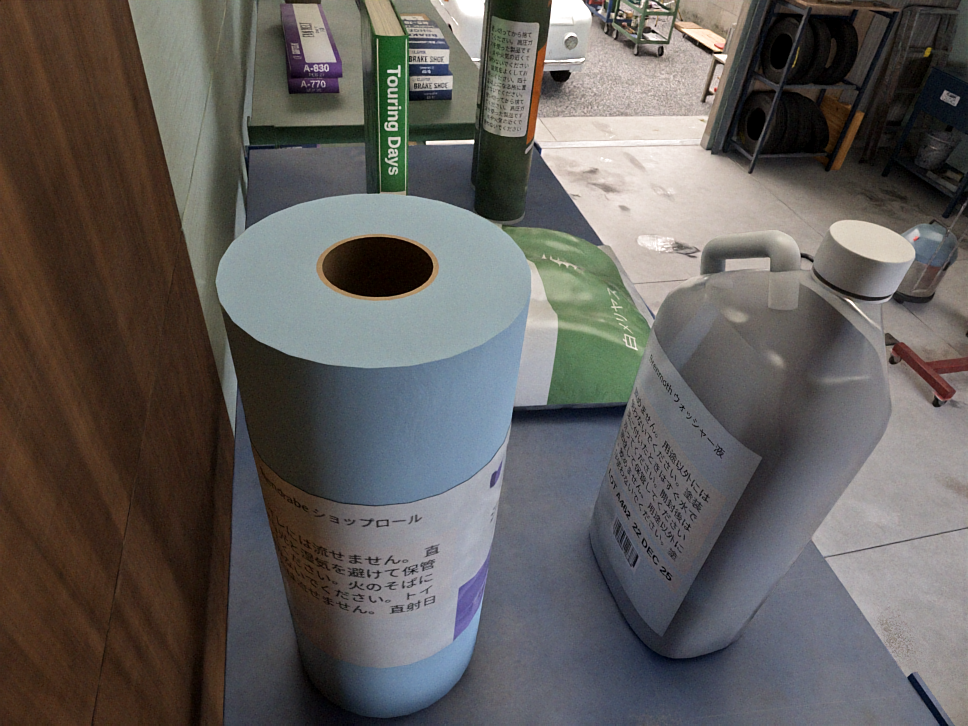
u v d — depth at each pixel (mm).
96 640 245
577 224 826
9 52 219
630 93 6720
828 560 2611
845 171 5620
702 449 315
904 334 3840
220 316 630
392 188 669
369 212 265
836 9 5138
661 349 339
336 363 195
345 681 347
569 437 549
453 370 206
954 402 3405
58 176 254
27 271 218
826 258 259
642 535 384
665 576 371
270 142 995
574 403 553
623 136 5809
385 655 319
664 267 4194
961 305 4133
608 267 654
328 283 226
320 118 1021
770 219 4819
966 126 4810
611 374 552
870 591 2516
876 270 246
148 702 298
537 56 687
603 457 535
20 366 207
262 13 1451
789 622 436
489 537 312
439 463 233
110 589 265
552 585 445
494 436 251
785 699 397
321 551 265
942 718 391
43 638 203
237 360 223
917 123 5740
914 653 2334
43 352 225
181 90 539
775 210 4938
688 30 8549
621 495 404
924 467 3037
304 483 238
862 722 390
